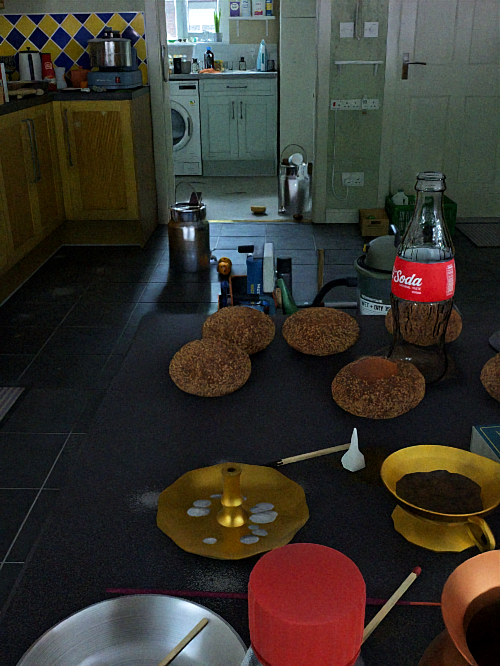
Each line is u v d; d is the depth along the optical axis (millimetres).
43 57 4125
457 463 439
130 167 4105
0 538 1805
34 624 358
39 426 2326
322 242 4350
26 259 3740
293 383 602
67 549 410
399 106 4579
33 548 412
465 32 4392
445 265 554
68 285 3660
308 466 485
